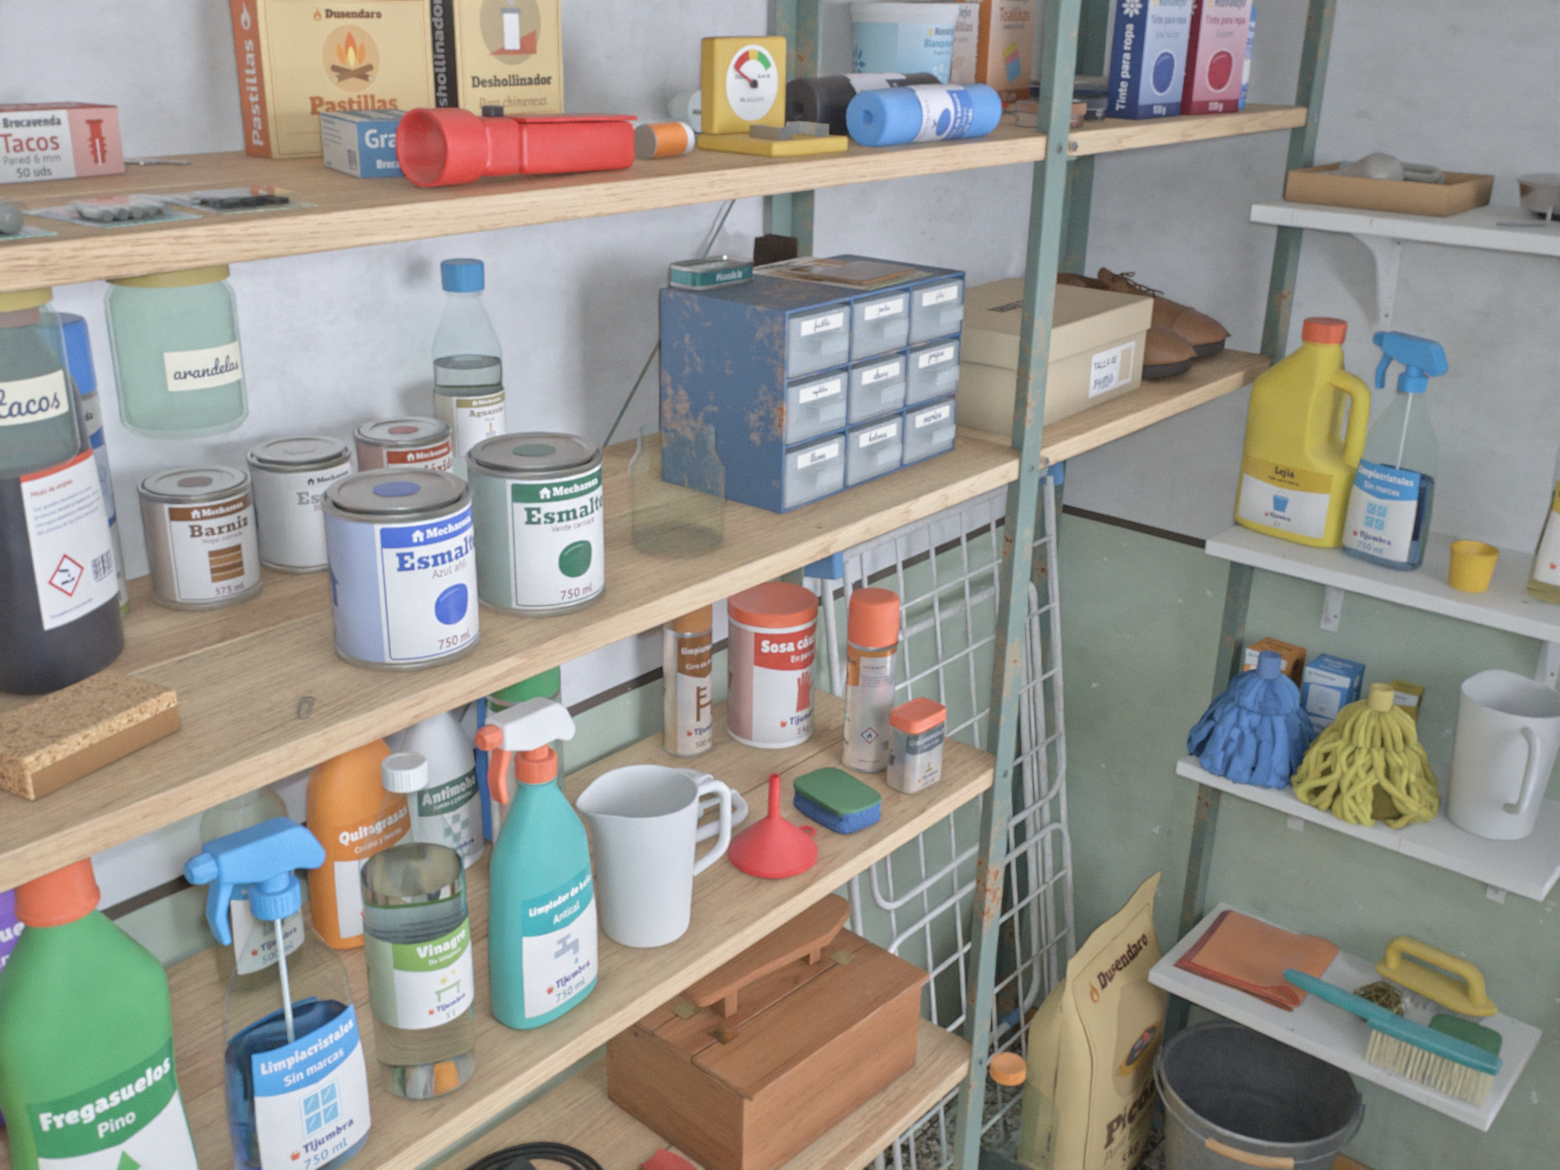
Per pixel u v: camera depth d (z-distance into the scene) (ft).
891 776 5.532
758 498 4.689
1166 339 6.312
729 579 4.191
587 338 5.185
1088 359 5.810
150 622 3.778
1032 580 7.995
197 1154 3.752
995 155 4.667
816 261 5.214
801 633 5.673
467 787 4.895
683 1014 5.684
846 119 4.584
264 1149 3.546
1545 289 6.151
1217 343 6.684
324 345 4.395
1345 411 6.816
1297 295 6.814
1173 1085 7.814
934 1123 8.382
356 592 3.480
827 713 6.108
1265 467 6.512
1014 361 5.410
